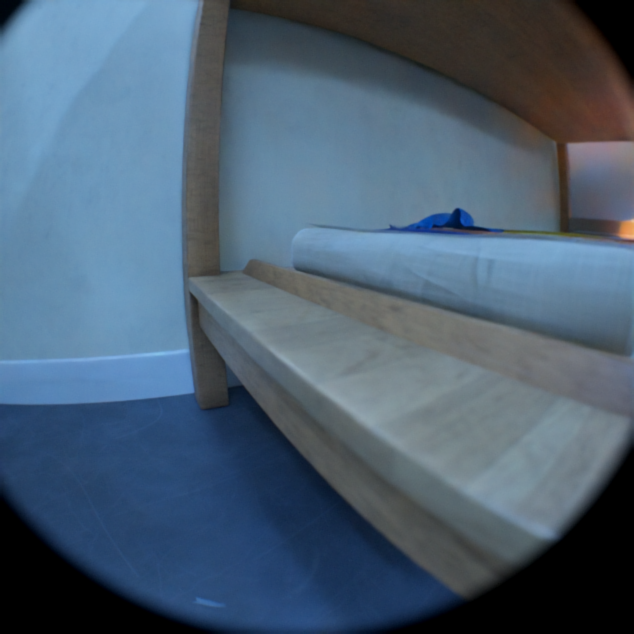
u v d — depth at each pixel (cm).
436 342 17.8
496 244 19.0
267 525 24.2
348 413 12.0
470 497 6.6
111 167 42.4
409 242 25.5
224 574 17.6
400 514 10.5
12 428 30.0
